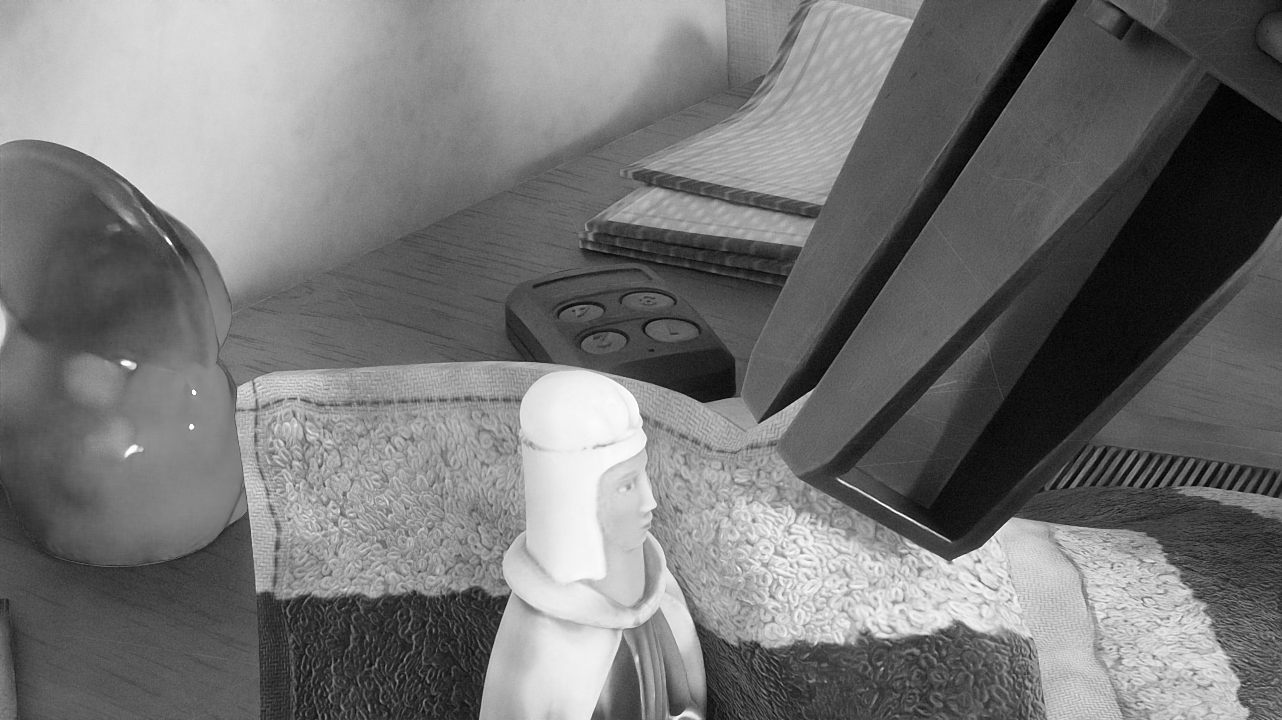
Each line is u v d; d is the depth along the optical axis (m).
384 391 0.477
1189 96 0.405
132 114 0.749
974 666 0.420
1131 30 0.384
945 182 0.414
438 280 0.766
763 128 0.822
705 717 0.451
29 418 0.617
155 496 0.619
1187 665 0.488
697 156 0.807
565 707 0.406
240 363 0.726
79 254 0.603
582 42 0.873
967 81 0.416
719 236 0.762
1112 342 0.398
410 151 0.828
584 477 0.406
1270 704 0.482
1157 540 0.534
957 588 0.423
